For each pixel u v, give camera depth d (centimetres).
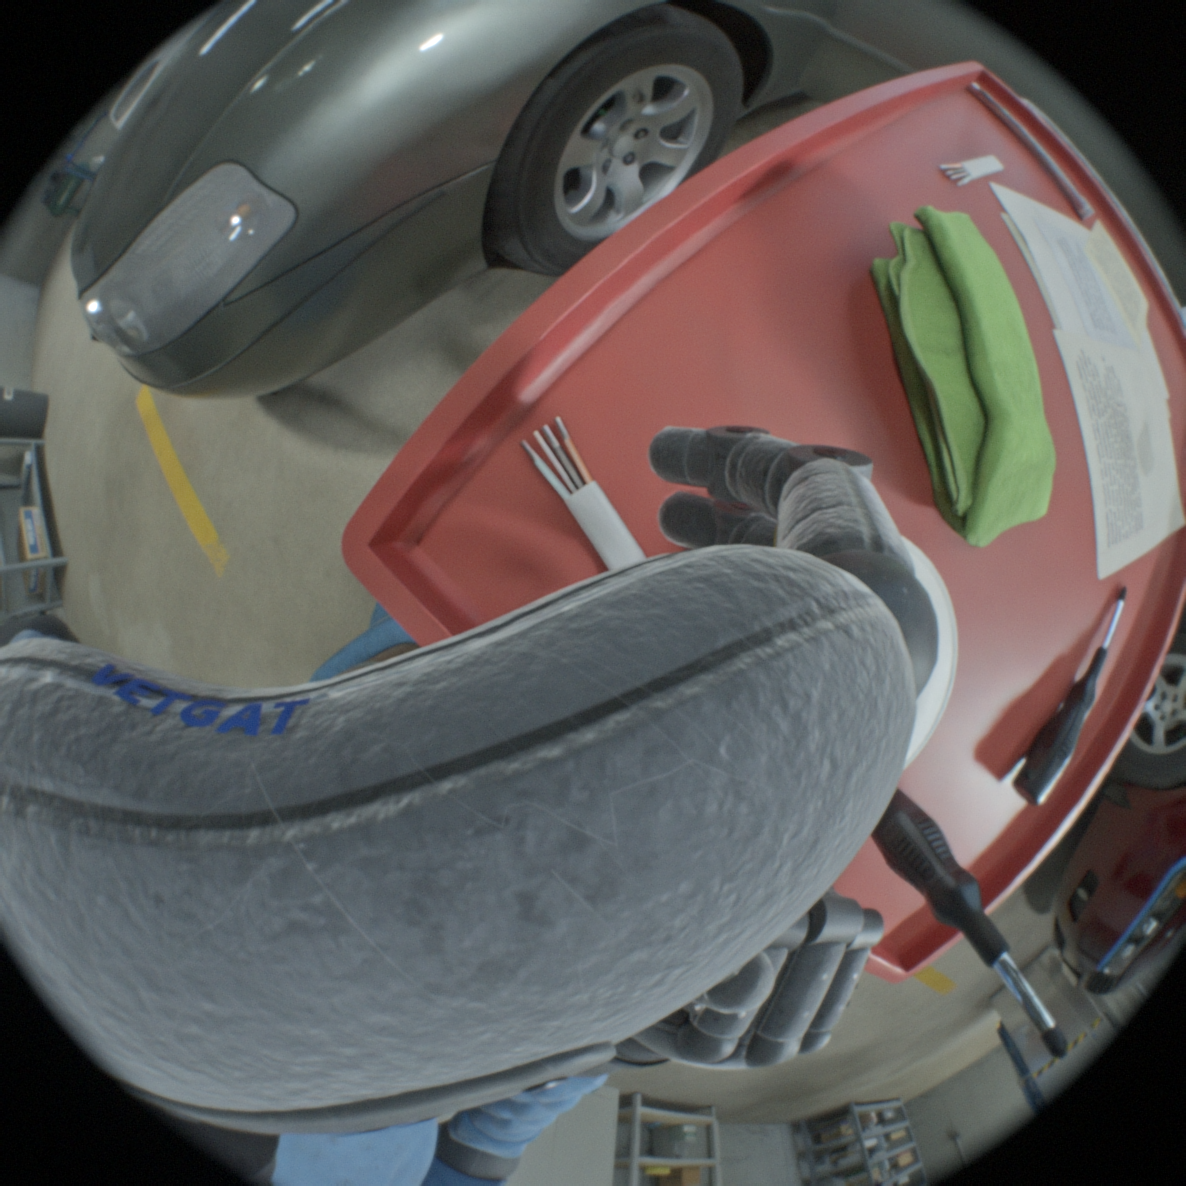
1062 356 11.6
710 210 12.1
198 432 100.3
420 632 13.9
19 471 103.6
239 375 46.9
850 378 13.7
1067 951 46.8
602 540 14.7
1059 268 10.3
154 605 111.3
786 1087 131.8
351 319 51.3
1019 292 11.6
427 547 15.8
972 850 15.8
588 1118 107.0
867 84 33.5
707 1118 124.9
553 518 15.3
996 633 14.3
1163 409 9.8
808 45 28.1
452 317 90.5
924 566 13.2
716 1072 127.0
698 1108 140.2
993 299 8.8
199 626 109.3
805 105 69.5
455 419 12.9
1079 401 11.8
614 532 14.6
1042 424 9.3
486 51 19.1
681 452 9.7
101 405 104.3
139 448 103.9
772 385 14.0
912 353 11.2
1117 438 11.5
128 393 101.7
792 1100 137.7
